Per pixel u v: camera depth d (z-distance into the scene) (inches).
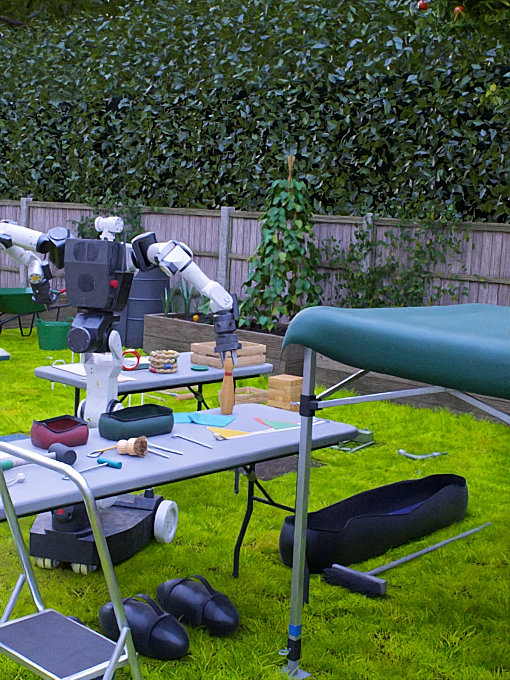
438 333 110.51
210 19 476.02
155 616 133.74
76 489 110.67
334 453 248.49
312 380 124.21
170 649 130.92
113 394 171.23
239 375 200.13
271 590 157.68
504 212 367.65
